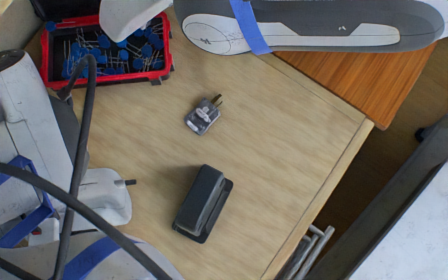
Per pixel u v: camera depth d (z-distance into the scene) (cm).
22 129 50.8
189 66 86.3
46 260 36.5
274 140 83.2
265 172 82.1
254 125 83.8
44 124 51.3
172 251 79.7
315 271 146.0
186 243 80.0
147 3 63.9
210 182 72.1
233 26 48.1
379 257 91.0
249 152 82.9
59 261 33.4
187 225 71.0
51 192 29.0
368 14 42.1
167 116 84.5
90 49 87.2
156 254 37.4
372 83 85.0
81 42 87.6
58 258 33.4
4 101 52.2
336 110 84.1
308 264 86.2
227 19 47.7
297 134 83.3
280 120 83.9
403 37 43.0
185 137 83.7
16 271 34.5
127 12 63.3
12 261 37.8
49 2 81.3
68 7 83.2
